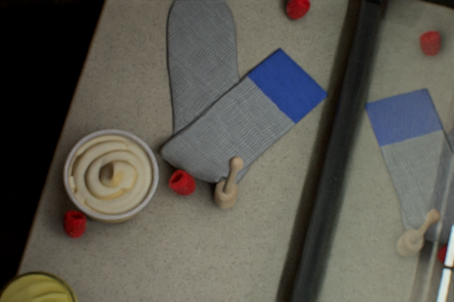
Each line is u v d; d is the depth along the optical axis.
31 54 1.900
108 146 0.992
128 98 1.058
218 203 1.025
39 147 1.850
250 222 1.030
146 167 0.989
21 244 1.798
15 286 0.895
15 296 0.892
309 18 1.098
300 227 1.032
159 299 1.002
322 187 1.004
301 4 1.075
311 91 1.071
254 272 1.016
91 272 1.005
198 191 1.035
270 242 1.026
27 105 1.871
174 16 1.084
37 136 1.856
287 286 1.014
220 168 1.030
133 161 0.987
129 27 1.080
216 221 1.028
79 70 1.897
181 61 1.070
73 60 1.902
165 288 1.005
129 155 0.989
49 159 1.845
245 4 1.097
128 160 0.987
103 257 1.010
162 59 1.073
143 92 1.061
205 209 1.031
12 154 1.843
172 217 1.026
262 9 1.097
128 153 0.990
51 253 1.007
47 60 1.898
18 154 1.844
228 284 1.011
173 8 1.087
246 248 1.022
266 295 1.010
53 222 1.016
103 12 1.084
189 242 1.020
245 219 1.031
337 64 1.085
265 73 1.072
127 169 0.978
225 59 1.074
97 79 1.062
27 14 1.922
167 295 1.004
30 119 1.864
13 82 1.882
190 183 1.017
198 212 1.029
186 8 1.088
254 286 1.012
